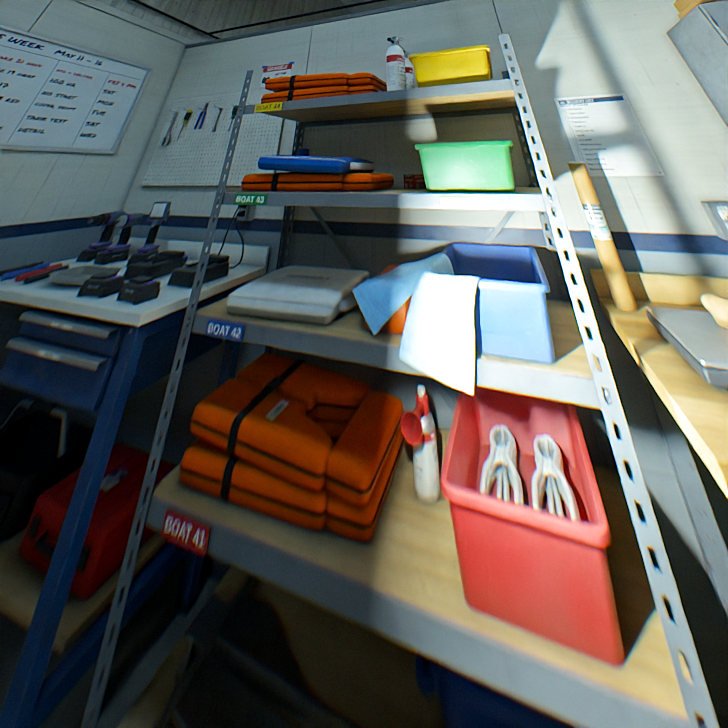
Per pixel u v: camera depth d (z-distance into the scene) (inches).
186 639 30.92
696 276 37.98
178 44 98.18
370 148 61.66
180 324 43.87
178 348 36.65
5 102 60.52
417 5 76.62
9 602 31.68
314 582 24.59
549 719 23.68
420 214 52.60
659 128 47.80
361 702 27.08
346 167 43.60
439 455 34.65
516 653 20.37
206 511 29.21
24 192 60.39
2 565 34.60
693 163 44.37
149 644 33.69
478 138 55.86
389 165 58.66
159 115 87.53
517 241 46.40
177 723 25.61
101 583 32.64
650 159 46.13
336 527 27.12
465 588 22.87
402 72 51.54
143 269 48.84
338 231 55.56
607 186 46.24
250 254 57.27
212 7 114.90
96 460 31.90
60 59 69.83
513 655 20.37
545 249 44.86
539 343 27.99
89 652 28.88
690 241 40.47
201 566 38.29
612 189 45.87
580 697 18.99
